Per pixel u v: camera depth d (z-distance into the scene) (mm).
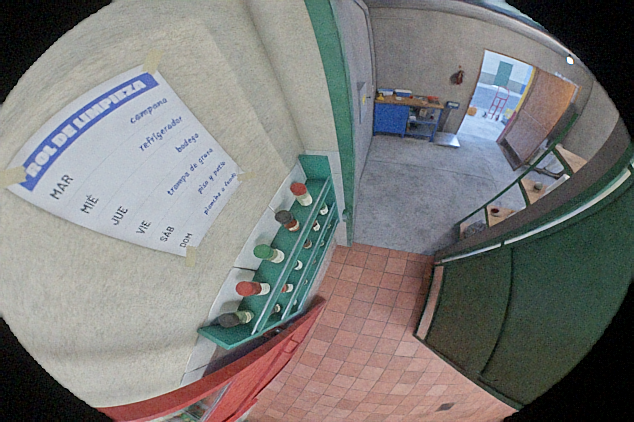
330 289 1609
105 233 125
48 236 65
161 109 141
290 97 352
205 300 291
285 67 267
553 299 216
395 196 2078
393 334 1207
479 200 1776
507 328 348
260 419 620
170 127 163
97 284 112
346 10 407
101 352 74
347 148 482
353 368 1054
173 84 137
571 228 246
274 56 240
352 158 523
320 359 1173
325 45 196
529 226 486
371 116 2221
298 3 101
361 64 997
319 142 493
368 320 1349
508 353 234
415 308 1314
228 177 286
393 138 2754
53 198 68
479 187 1876
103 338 91
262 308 387
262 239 450
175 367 188
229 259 347
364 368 1033
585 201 188
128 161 134
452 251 1230
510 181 1791
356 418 566
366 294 1509
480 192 1832
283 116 379
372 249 1767
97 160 102
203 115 201
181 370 199
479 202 1762
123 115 106
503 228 685
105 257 126
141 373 111
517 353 194
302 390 943
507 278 518
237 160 300
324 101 343
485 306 581
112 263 134
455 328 703
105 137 100
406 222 1855
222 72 185
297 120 426
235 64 194
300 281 576
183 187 211
